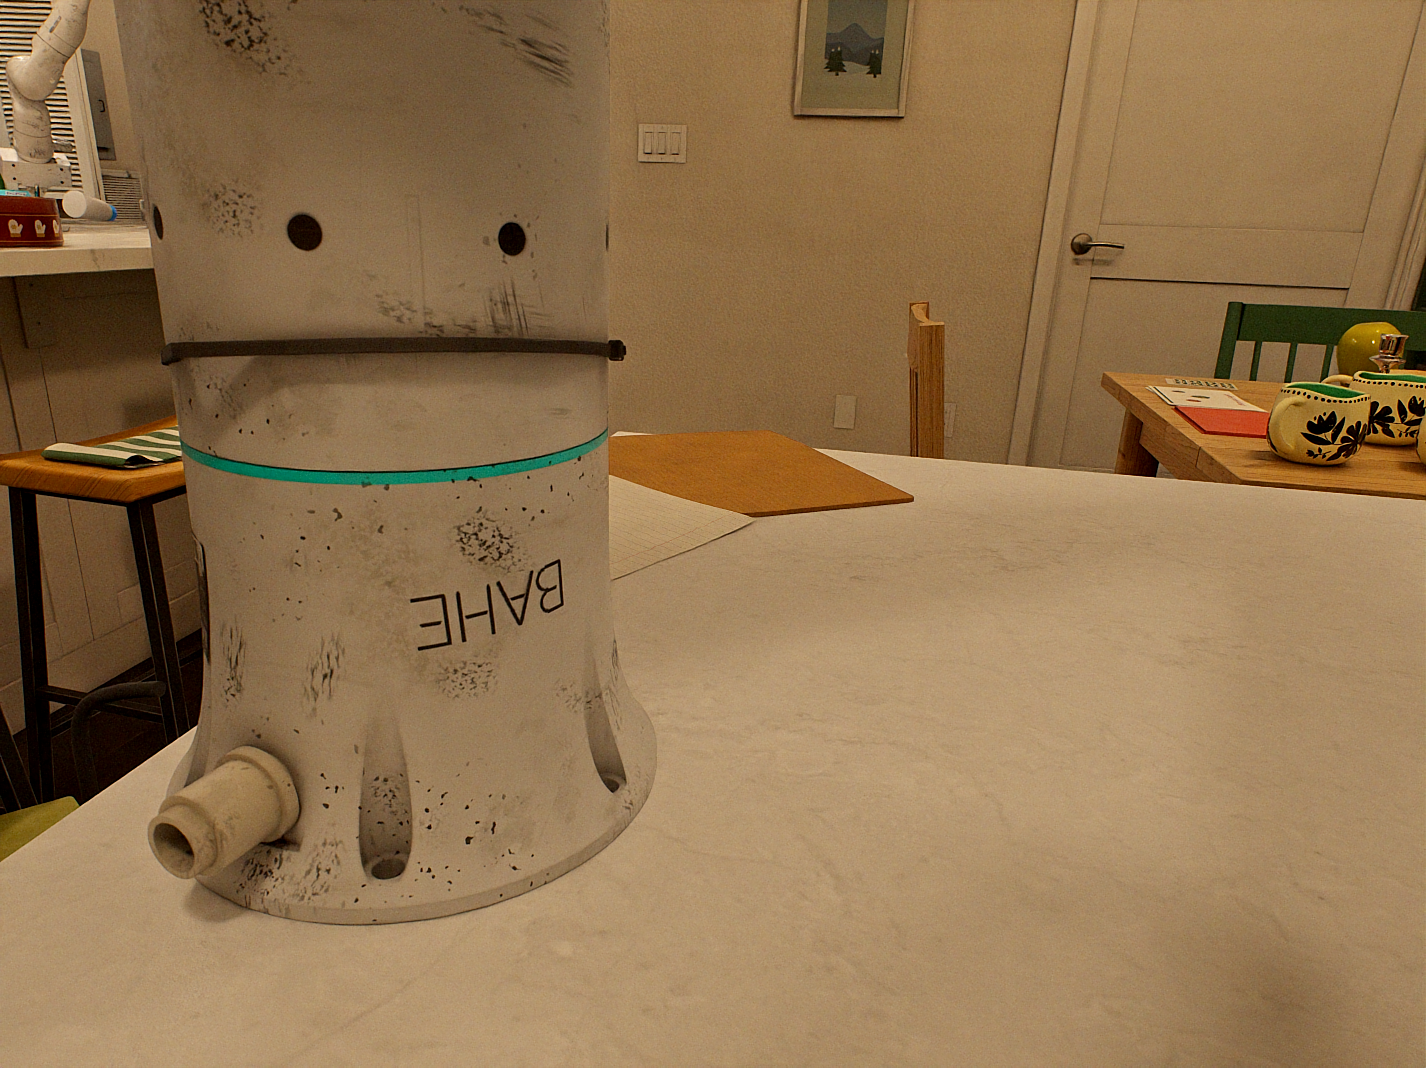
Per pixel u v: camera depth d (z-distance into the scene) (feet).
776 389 10.643
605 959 0.805
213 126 0.689
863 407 10.502
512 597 0.847
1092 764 1.127
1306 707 1.286
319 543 0.780
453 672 0.835
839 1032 0.743
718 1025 0.745
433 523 0.789
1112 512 2.131
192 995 0.755
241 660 0.844
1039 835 0.992
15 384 5.758
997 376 10.106
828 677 1.313
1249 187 9.298
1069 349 10.062
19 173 7.242
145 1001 0.749
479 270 0.745
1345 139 9.021
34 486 4.188
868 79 9.452
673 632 1.434
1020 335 9.931
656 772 1.075
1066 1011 0.772
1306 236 9.302
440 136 0.702
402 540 0.785
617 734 1.002
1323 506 2.244
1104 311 9.905
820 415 10.630
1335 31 8.785
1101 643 1.456
